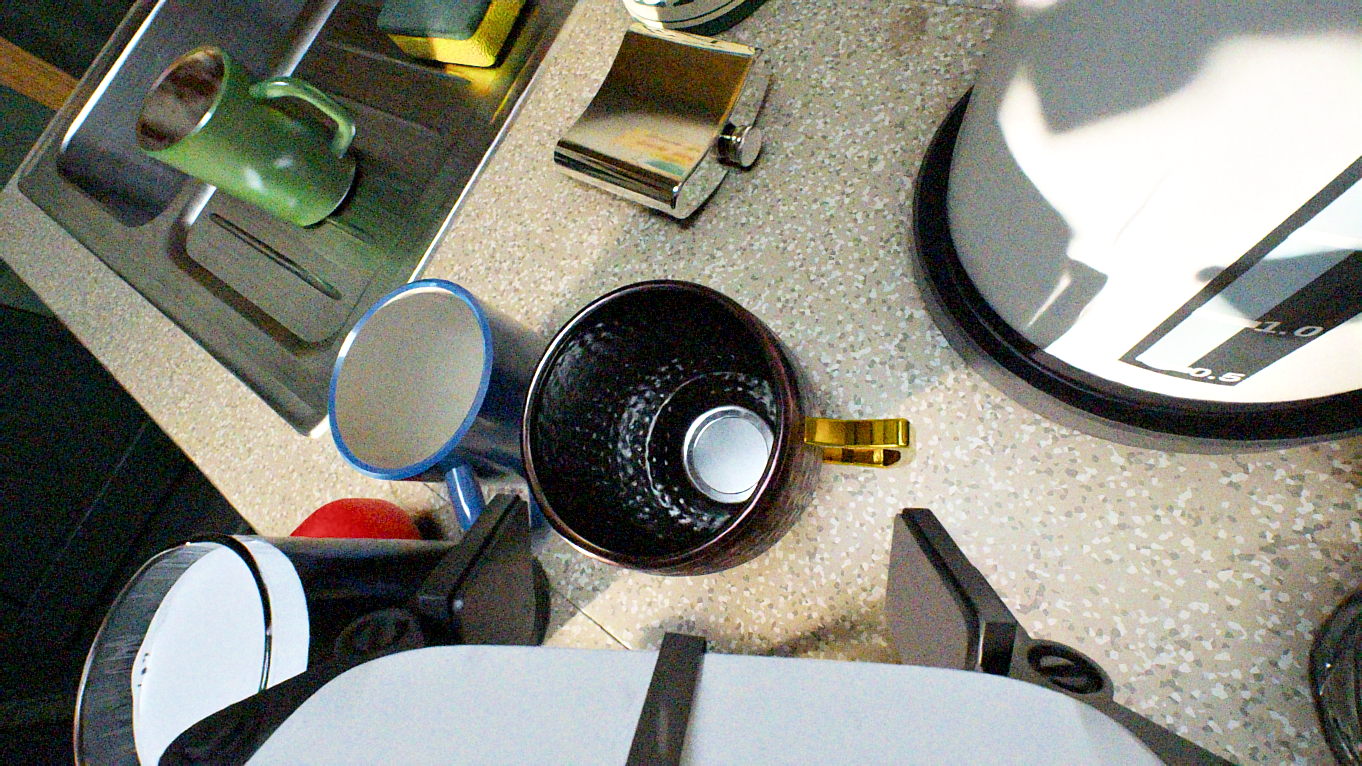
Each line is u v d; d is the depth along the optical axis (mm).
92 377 1301
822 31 304
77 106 604
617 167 284
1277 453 191
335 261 397
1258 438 177
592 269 312
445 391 280
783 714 60
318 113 458
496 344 207
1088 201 135
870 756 56
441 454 197
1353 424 170
